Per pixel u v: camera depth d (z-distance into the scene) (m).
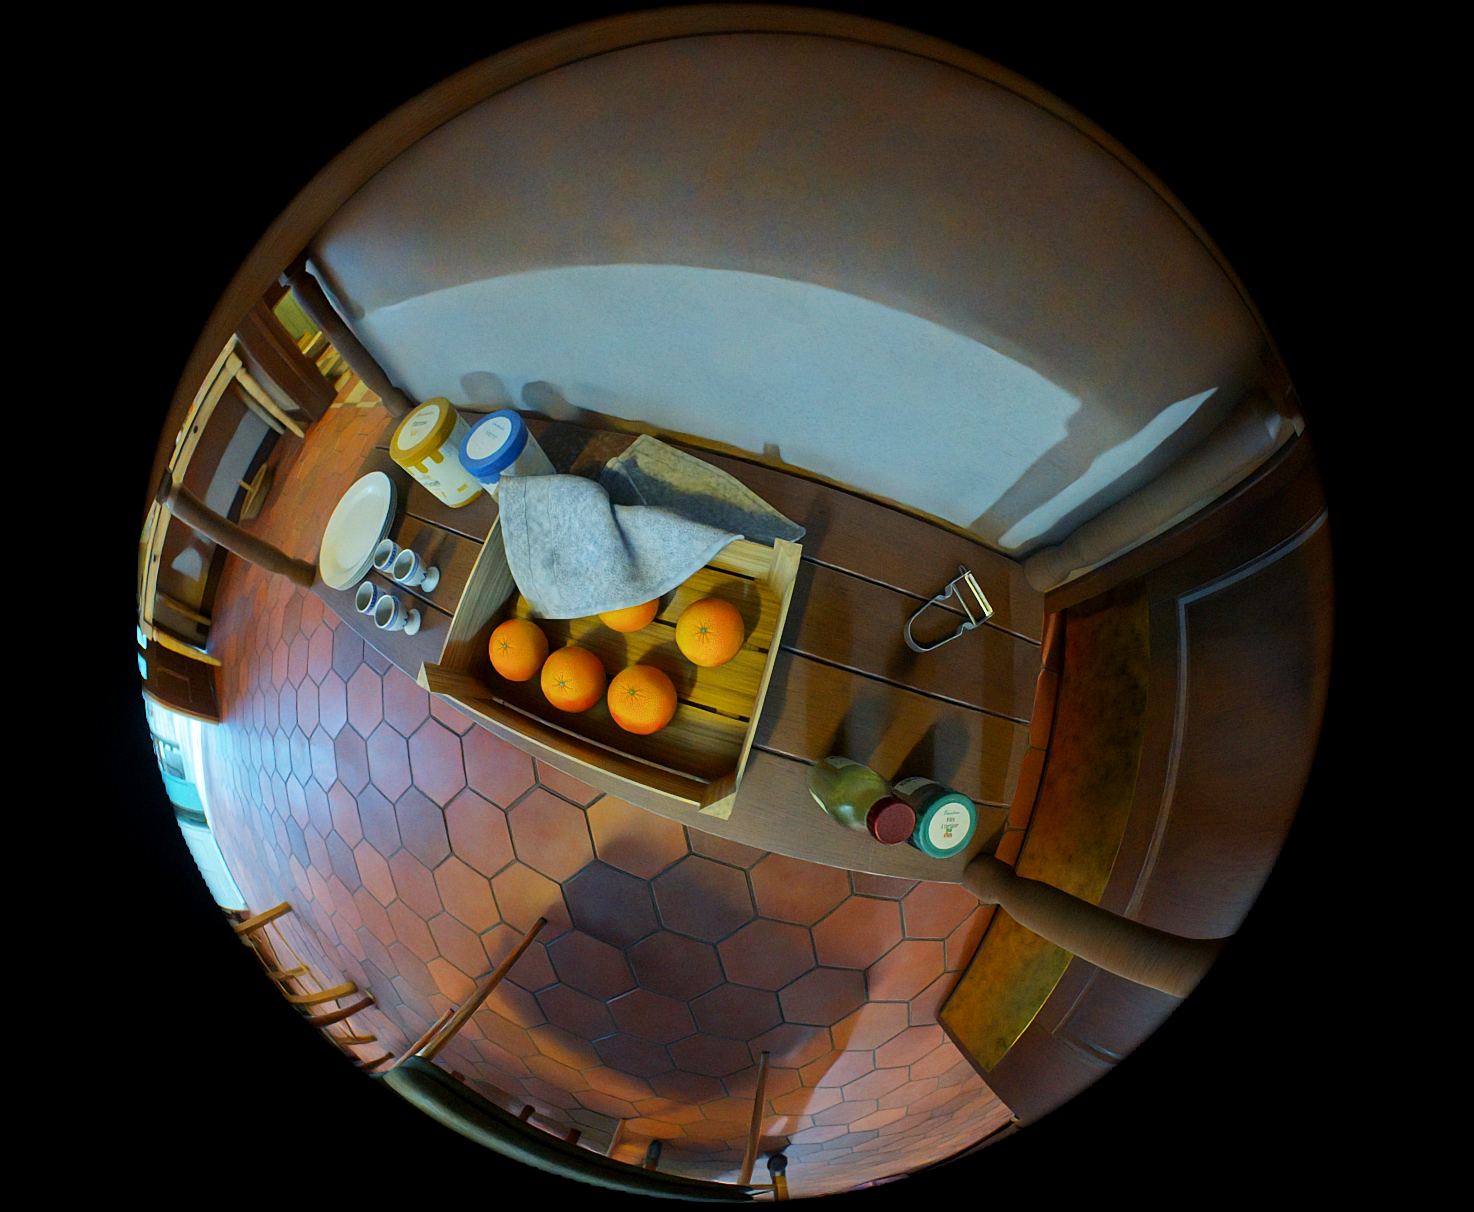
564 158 0.155
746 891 0.493
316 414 0.836
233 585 0.651
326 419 0.861
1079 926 0.156
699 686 0.433
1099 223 0.080
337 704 0.555
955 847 0.283
